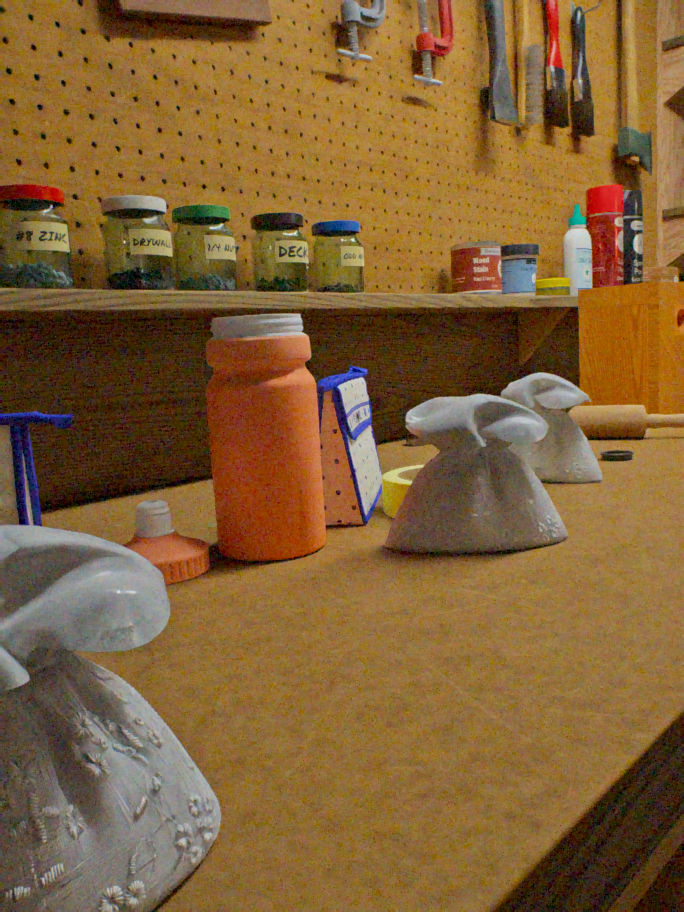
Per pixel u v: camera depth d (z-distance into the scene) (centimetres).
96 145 73.9
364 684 31.1
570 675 30.8
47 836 17.0
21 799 16.8
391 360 107.9
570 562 45.9
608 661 31.9
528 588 41.7
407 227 108.5
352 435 58.6
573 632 35.2
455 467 49.7
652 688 29.3
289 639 36.4
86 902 17.3
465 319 120.6
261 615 39.9
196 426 84.3
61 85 70.9
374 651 34.4
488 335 125.6
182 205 81.1
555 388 70.6
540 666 31.8
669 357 113.1
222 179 84.7
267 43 88.3
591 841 22.6
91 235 73.8
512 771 24.3
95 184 73.8
